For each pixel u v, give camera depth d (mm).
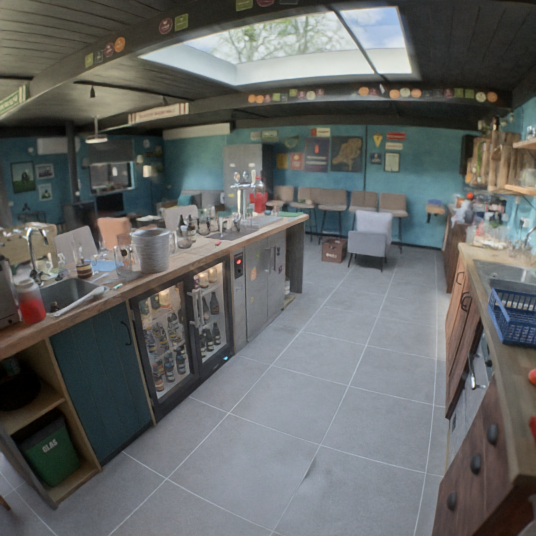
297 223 3185
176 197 8029
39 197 5131
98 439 1385
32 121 4256
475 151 3826
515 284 1615
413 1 1000
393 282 4061
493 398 909
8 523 991
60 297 1529
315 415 1894
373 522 1168
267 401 2030
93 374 1341
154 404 1746
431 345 2598
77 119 4808
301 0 1172
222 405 1990
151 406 1732
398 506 1232
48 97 3036
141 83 3096
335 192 5915
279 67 3158
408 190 5503
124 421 1541
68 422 1341
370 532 1119
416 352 2511
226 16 1350
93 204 5441
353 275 4325
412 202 5537
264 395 2088
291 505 1294
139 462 1511
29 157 4776
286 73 3149
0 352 916
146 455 1562
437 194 5277
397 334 2808
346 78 3065
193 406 1972
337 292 3771
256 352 2594
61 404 1290
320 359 2485
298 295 3700
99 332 1353
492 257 2101
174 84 3285
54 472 1233
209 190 7435
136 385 1601
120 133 6397
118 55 1728
